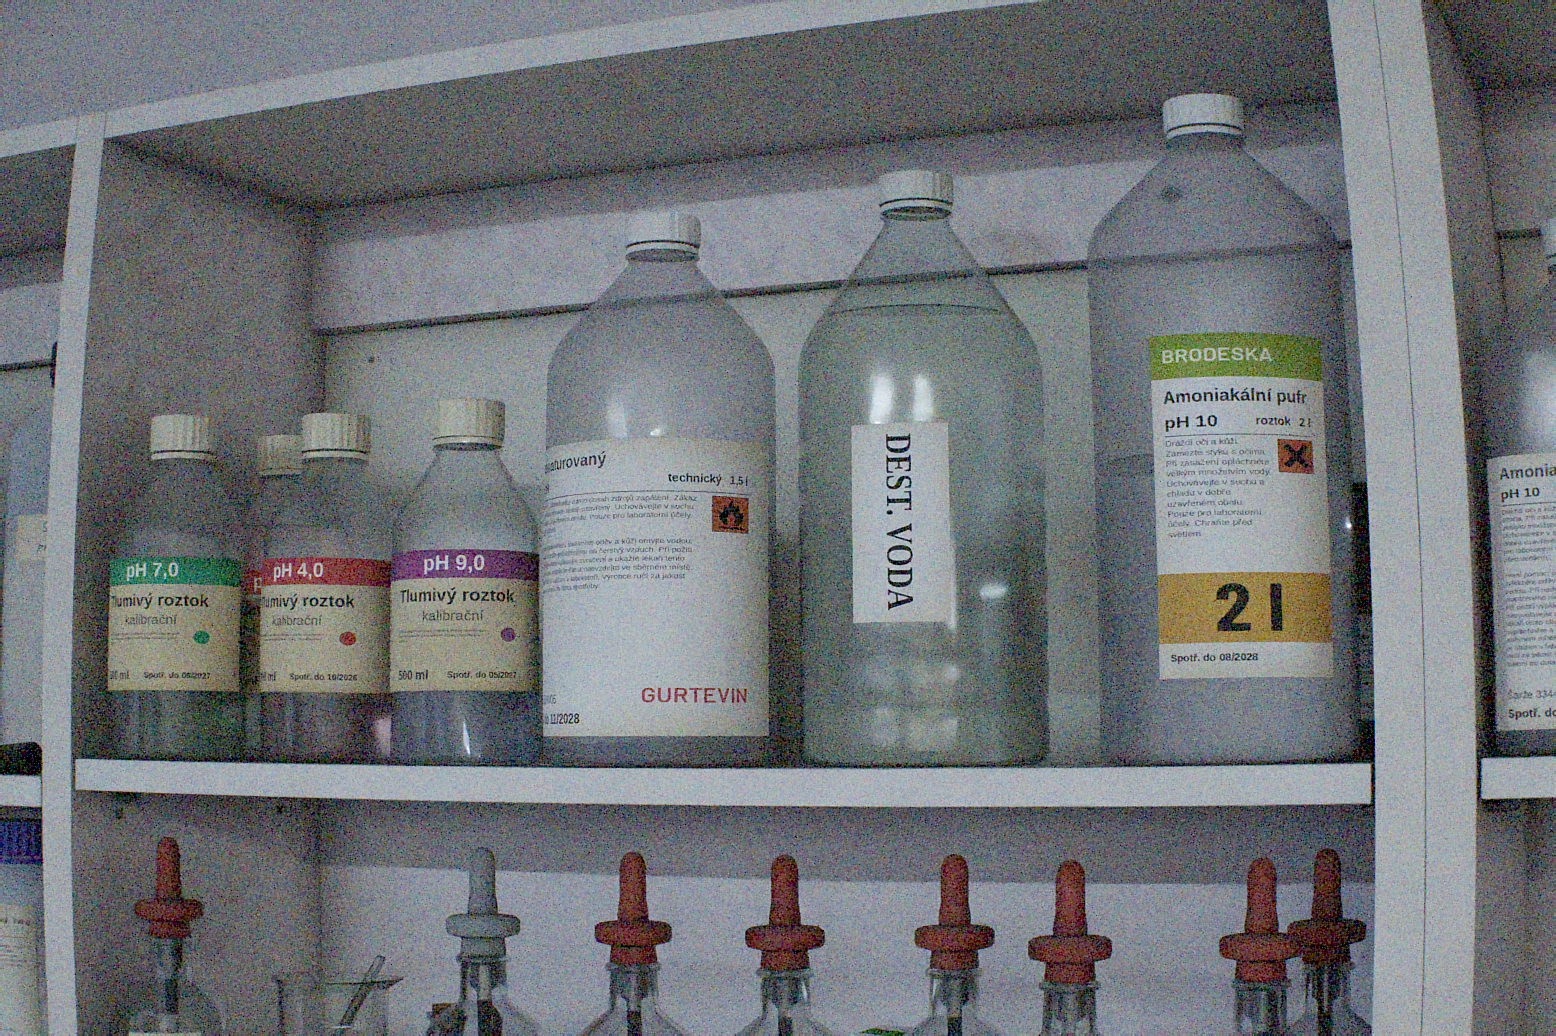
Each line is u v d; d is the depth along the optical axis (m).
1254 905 0.832
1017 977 1.024
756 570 0.939
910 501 0.917
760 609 0.939
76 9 1.346
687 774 0.885
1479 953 0.769
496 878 1.139
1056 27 0.904
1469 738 0.767
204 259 1.126
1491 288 0.923
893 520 0.917
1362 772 0.781
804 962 0.907
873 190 1.087
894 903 1.053
